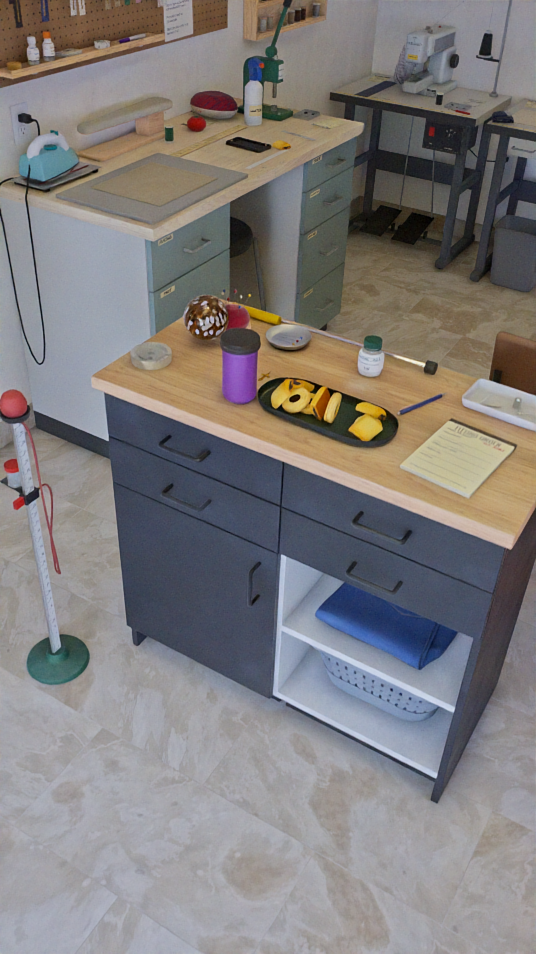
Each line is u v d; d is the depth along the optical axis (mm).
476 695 1918
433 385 1816
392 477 1556
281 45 3727
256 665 2062
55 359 2892
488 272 4397
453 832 1946
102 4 2722
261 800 1992
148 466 1887
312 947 1737
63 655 2265
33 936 1735
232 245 3010
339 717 2054
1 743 2089
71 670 2251
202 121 3088
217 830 1930
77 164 2698
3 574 2549
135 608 2216
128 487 1965
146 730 2133
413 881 1852
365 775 2054
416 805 1996
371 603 1975
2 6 2403
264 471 1702
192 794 1999
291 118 3285
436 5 4222
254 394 1729
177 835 1917
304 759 2083
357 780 2043
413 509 1523
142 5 2877
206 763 2065
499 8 4083
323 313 3604
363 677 2009
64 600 2474
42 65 2502
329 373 1841
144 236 2392
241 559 1883
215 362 1861
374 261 4457
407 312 4005
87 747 2089
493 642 1841
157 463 1865
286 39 3745
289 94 3922
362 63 4434
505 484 1551
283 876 1851
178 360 1862
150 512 1970
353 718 2053
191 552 1966
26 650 2322
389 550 1634
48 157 2561
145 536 2029
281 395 1695
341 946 1740
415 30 4333
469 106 4031
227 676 2154
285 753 2095
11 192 2577
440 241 4541
